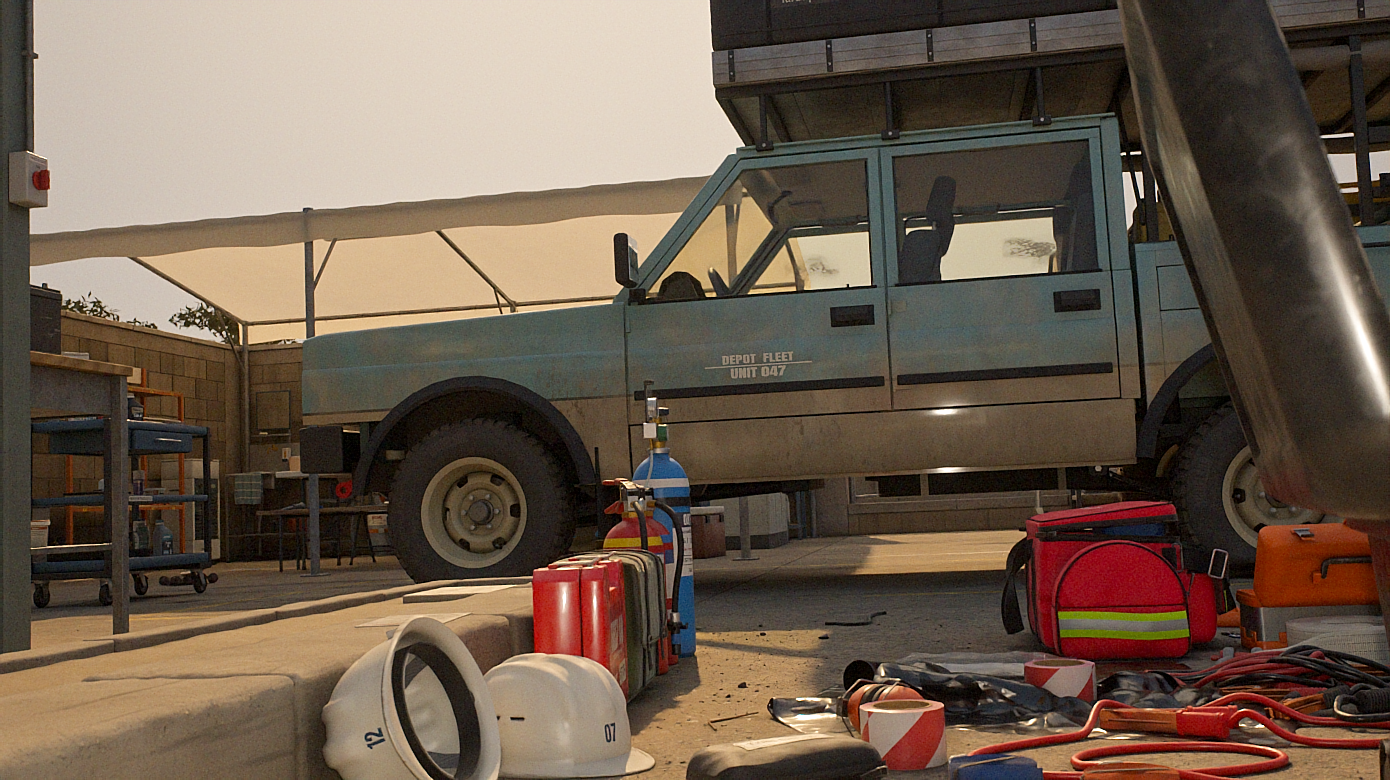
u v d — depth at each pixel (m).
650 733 2.137
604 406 5.400
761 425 5.287
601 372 5.409
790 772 1.556
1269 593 2.719
